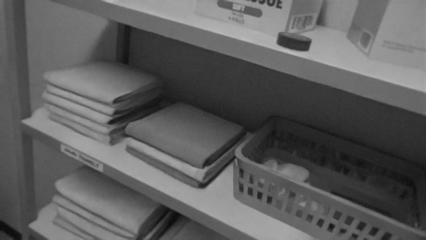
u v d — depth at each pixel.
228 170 0.945
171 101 1.323
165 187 0.829
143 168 0.883
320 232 0.749
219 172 0.925
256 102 1.161
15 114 0.985
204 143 0.875
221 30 0.644
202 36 0.639
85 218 1.093
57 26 1.475
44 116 1.032
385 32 0.627
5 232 2.249
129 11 0.696
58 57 1.531
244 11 0.711
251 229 0.750
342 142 0.951
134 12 0.691
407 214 0.841
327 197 0.694
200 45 0.647
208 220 0.775
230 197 0.838
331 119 1.064
